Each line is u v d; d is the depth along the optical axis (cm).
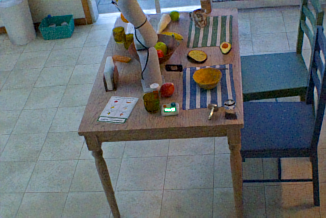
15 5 469.6
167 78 278.5
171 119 250.0
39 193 328.9
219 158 332.8
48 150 362.5
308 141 267.3
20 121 395.1
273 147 267.5
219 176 320.0
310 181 279.4
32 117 397.1
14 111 407.1
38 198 325.4
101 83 283.6
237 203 278.4
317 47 267.9
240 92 259.7
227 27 313.8
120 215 305.2
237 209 281.7
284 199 297.3
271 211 291.6
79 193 324.4
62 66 452.1
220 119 244.9
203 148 342.5
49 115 396.0
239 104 252.1
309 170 312.7
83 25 510.0
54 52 474.5
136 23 243.3
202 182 317.9
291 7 481.9
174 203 307.2
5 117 402.2
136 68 290.8
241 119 242.8
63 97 413.0
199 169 327.4
